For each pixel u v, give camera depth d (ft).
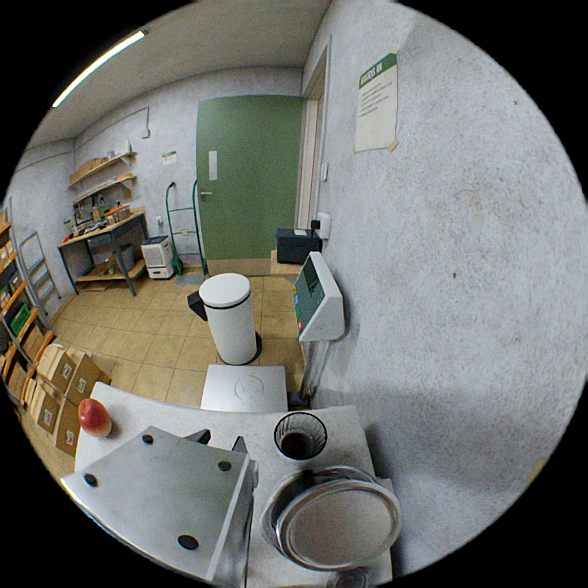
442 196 0.581
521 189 0.193
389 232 1.048
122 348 3.795
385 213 1.068
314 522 0.224
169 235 6.698
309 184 5.671
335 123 1.705
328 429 0.872
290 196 5.734
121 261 4.822
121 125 3.147
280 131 4.391
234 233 6.216
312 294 1.657
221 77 3.227
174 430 0.737
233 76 3.298
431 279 0.718
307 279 1.873
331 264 2.284
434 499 0.297
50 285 3.195
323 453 0.751
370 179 1.193
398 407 0.864
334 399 2.025
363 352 1.406
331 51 1.131
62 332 3.249
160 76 2.037
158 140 4.268
